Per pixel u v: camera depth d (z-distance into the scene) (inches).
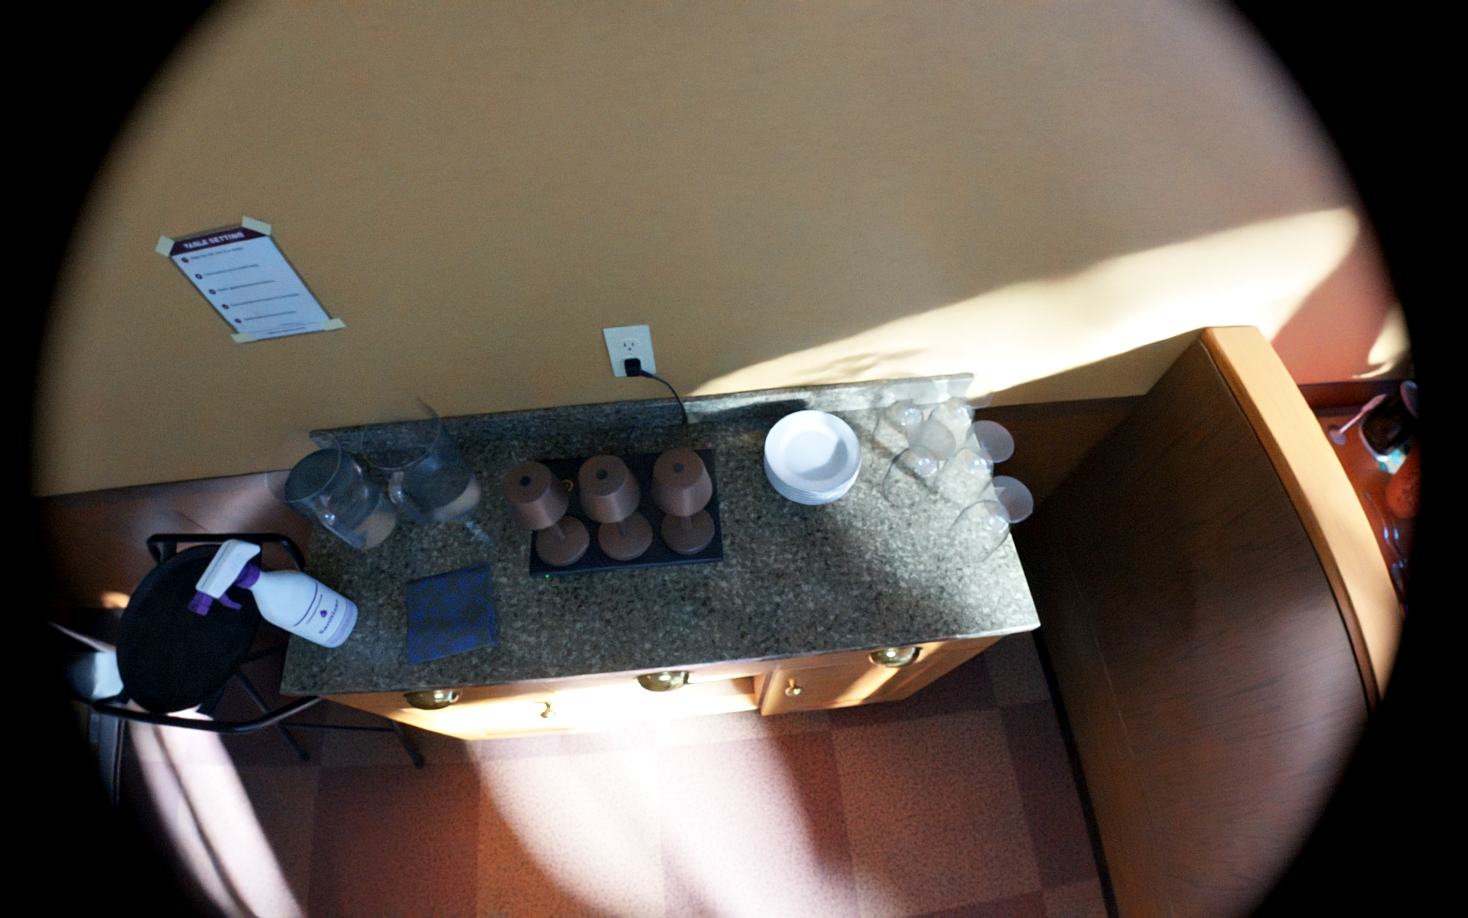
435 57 21.73
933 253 33.36
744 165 27.63
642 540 38.79
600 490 31.82
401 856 60.05
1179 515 45.23
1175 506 45.61
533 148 25.76
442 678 35.73
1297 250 34.32
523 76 22.93
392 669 35.96
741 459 43.15
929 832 61.17
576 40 21.96
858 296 35.83
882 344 39.93
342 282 30.77
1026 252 33.76
